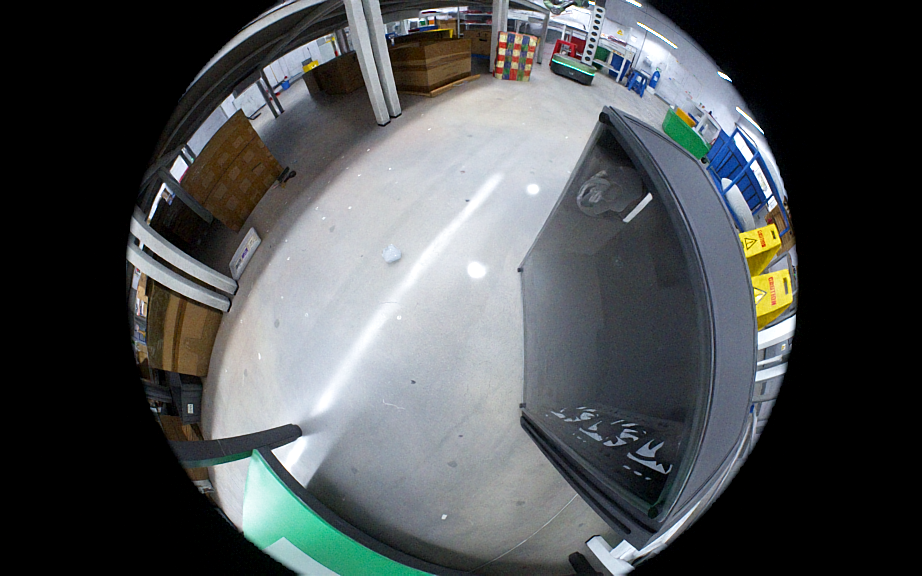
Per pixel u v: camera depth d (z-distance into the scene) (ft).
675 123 2.874
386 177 2.322
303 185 2.406
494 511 1.127
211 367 1.437
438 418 1.495
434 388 1.581
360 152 2.551
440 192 2.208
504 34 2.260
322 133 2.941
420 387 1.583
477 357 1.661
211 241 2.266
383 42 1.420
